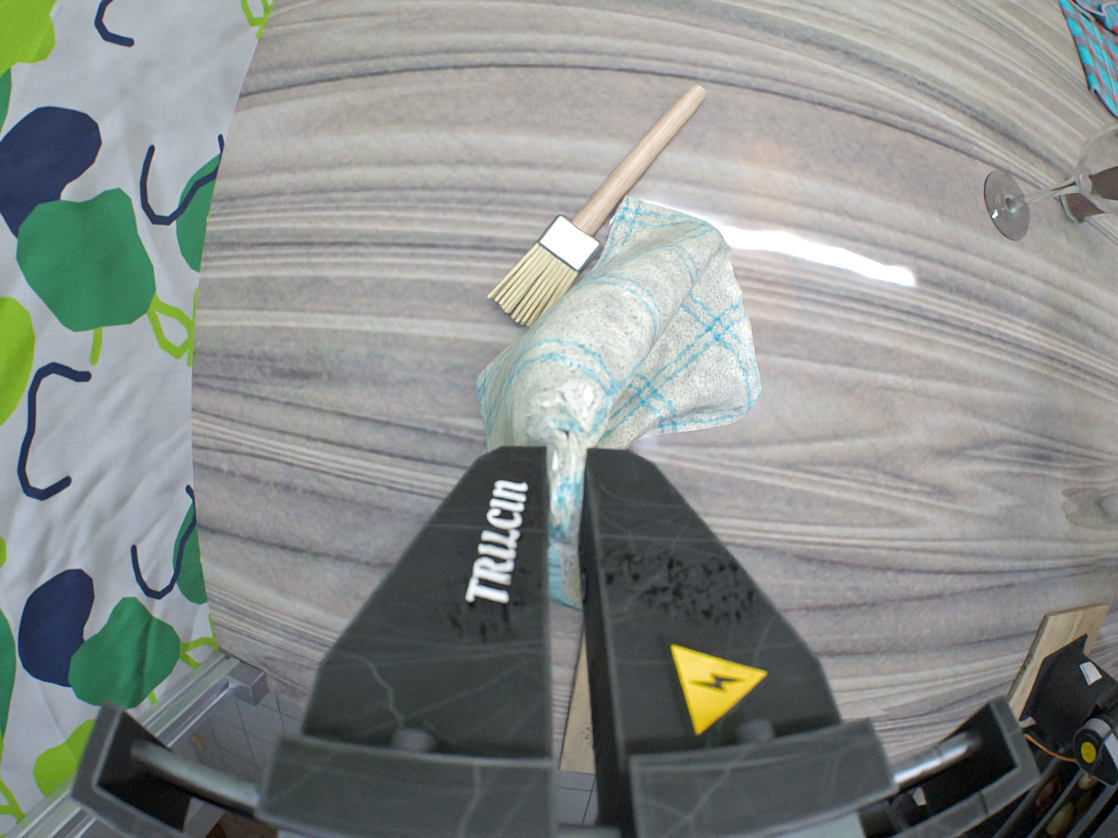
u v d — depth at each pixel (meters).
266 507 0.332
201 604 0.342
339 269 0.304
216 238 0.308
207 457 0.332
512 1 0.270
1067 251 0.255
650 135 0.265
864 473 0.296
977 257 0.268
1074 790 0.416
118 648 0.232
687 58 0.268
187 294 0.303
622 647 0.068
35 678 0.143
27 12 0.066
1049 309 0.265
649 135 0.265
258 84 0.289
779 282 0.285
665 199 0.284
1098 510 0.279
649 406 0.269
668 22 0.265
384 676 0.061
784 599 0.312
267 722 1.262
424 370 0.309
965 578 0.300
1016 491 0.287
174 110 0.229
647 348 0.169
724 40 0.264
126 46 0.158
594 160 0.284
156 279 0.265
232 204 0.303
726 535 0.309
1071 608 0.294
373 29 0.278
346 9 0.276
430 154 0.290
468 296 0.301
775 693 0.061
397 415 0.314
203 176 0.285
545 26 0.272
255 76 0.288
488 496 0.096
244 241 0.306
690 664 0.066
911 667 0.313
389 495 0.322
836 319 0.285
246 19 0.256
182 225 0.279
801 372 0.291
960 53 0.241
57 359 0.185
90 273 0.201
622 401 0.283
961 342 0.278
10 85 0.085
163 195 0.250
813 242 0.280
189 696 0.286
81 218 0.181
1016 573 0.295
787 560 0.308
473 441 0.312
